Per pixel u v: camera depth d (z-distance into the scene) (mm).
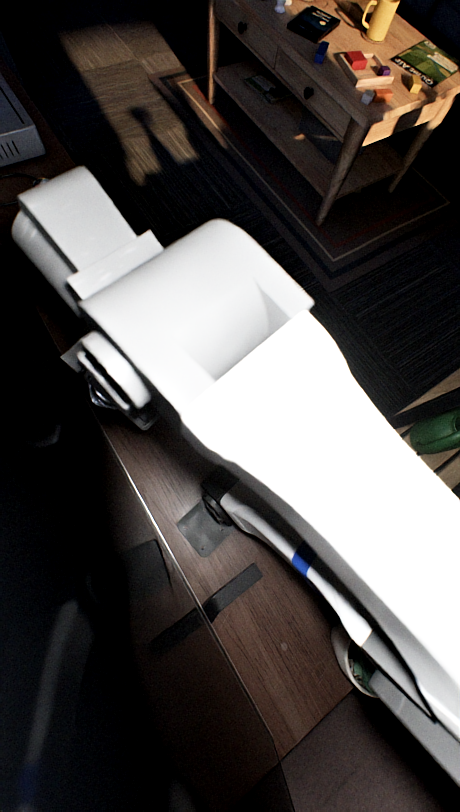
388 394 1225
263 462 100
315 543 125
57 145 714
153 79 1704
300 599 466
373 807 432
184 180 1486
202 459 518
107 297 105
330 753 537
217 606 437
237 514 327
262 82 1553
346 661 391
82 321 578
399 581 97
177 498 495
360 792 458
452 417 799
